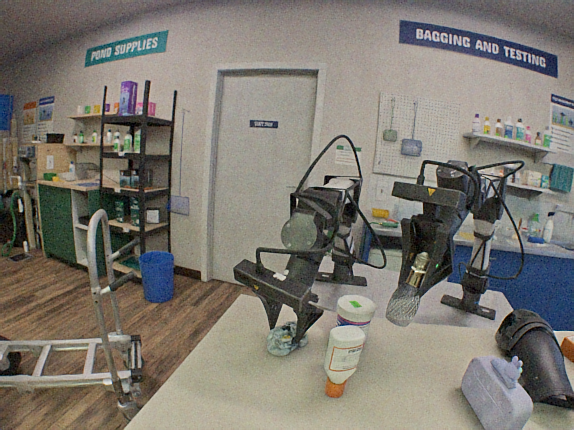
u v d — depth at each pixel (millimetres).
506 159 1811
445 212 448
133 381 999
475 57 1727
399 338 533
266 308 485
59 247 2347
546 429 248
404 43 1841
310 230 404
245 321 565
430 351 485
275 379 404
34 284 1905
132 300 2050
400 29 1824
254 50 2119
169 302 2127
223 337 500
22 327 1355
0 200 2835
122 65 2429
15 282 1840
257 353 466
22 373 1011
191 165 2425
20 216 2486
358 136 2065
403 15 1799
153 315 1905
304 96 2176
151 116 2069
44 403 900
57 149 2480
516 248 1379
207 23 2160
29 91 2870
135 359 1103
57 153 2490
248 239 2505
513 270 1424
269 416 328
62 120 2756
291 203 504
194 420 303
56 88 2715
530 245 1441
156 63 2337
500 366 304
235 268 410
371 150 2061
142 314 1888
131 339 1223
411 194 418
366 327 478
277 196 2374
